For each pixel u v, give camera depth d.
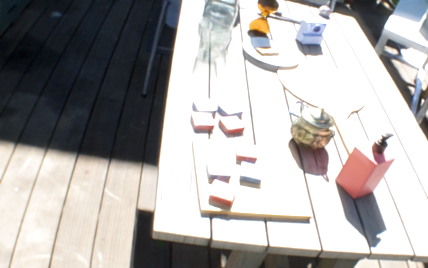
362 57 1.916
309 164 1.219
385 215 1.136
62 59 2.530
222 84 1.414
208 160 1.065
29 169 1.794
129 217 1.786
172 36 3.140
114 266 1.567
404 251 1.045
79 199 1.769
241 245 0.937
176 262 1.680
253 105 1.370
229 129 1.212
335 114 1.441
